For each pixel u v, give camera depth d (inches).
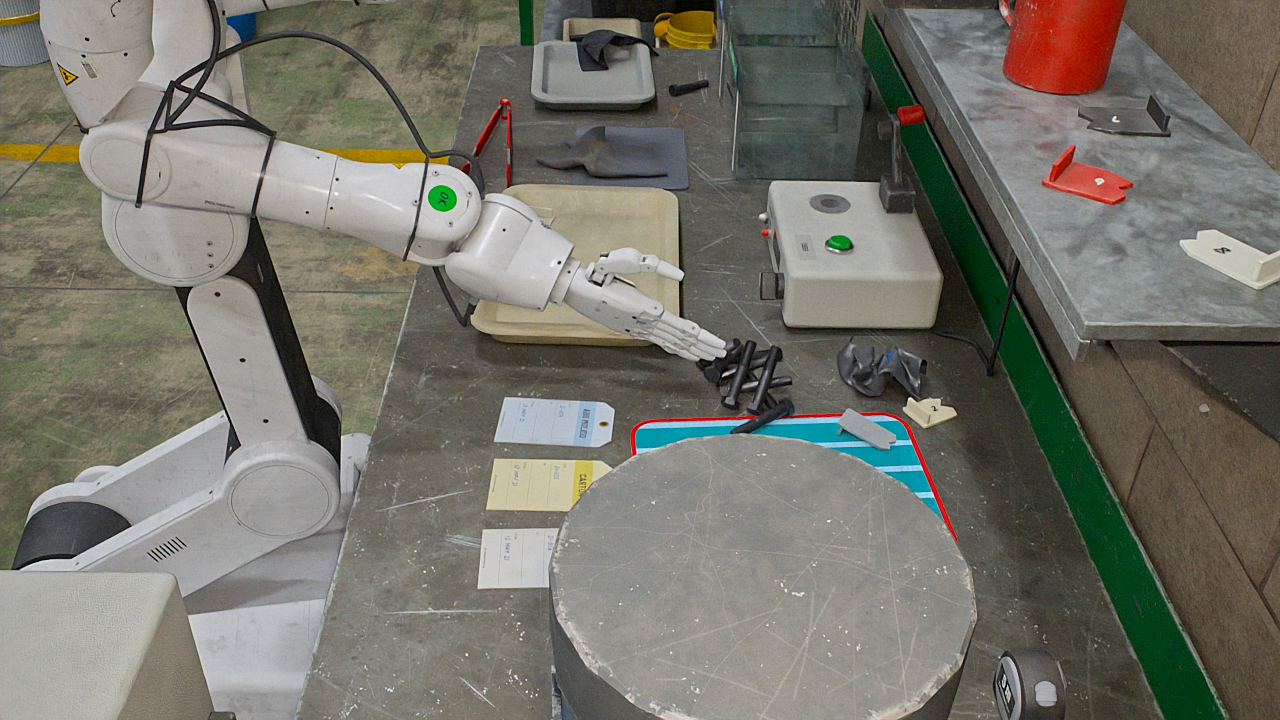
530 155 69.80
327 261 125.08
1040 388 48.53
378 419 49.05
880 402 50.76
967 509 45.31
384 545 43.04
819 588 18.38
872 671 17.07
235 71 55.05
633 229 62.42
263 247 59.25
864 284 53.29
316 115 155.48
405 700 37.42
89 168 44.69
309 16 186.16
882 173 68.85
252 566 72.32
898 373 50.08
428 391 50.70
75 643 21.94
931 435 48.98
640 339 51.32
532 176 67.56
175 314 116.18
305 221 47.34
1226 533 34.89
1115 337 25.92
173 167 45.01
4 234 128.25
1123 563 40.50
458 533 43.64
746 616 17.87
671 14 161.33
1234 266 27.56
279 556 73.07
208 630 64.13
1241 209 30.21
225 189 45.91
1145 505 40.29
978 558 43.16
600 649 17.29
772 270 59.59
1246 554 33.74
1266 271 27.05
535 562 42.44
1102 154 32.72
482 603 40.84
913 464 47.26
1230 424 34.67
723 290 57.92
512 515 44.49
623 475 20.46
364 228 47.66
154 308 116.98
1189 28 37.47
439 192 47.60
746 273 59.29
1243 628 33.86
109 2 40.46
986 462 47.63
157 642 22.54
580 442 48.04
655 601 18.08
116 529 67.28
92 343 111.83
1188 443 37.20
